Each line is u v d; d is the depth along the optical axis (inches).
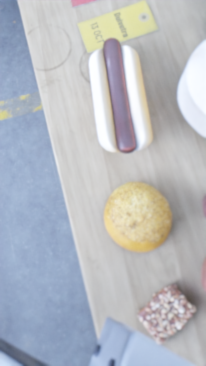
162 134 18.83
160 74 19.88
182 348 15.76
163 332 15.74
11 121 57.77
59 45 21.97
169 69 19.84
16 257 50.96
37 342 46.96
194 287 16.36
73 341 46.01
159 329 15.79
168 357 6.38
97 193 18.68
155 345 6.48
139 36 20.89
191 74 15.77
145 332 16.27
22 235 51.72
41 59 21.96
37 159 54.75
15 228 52.27
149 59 20.30
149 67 20.16
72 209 18.73
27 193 53.47
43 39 22.37
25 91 58.86
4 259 51.27
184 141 18.46
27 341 47.28
